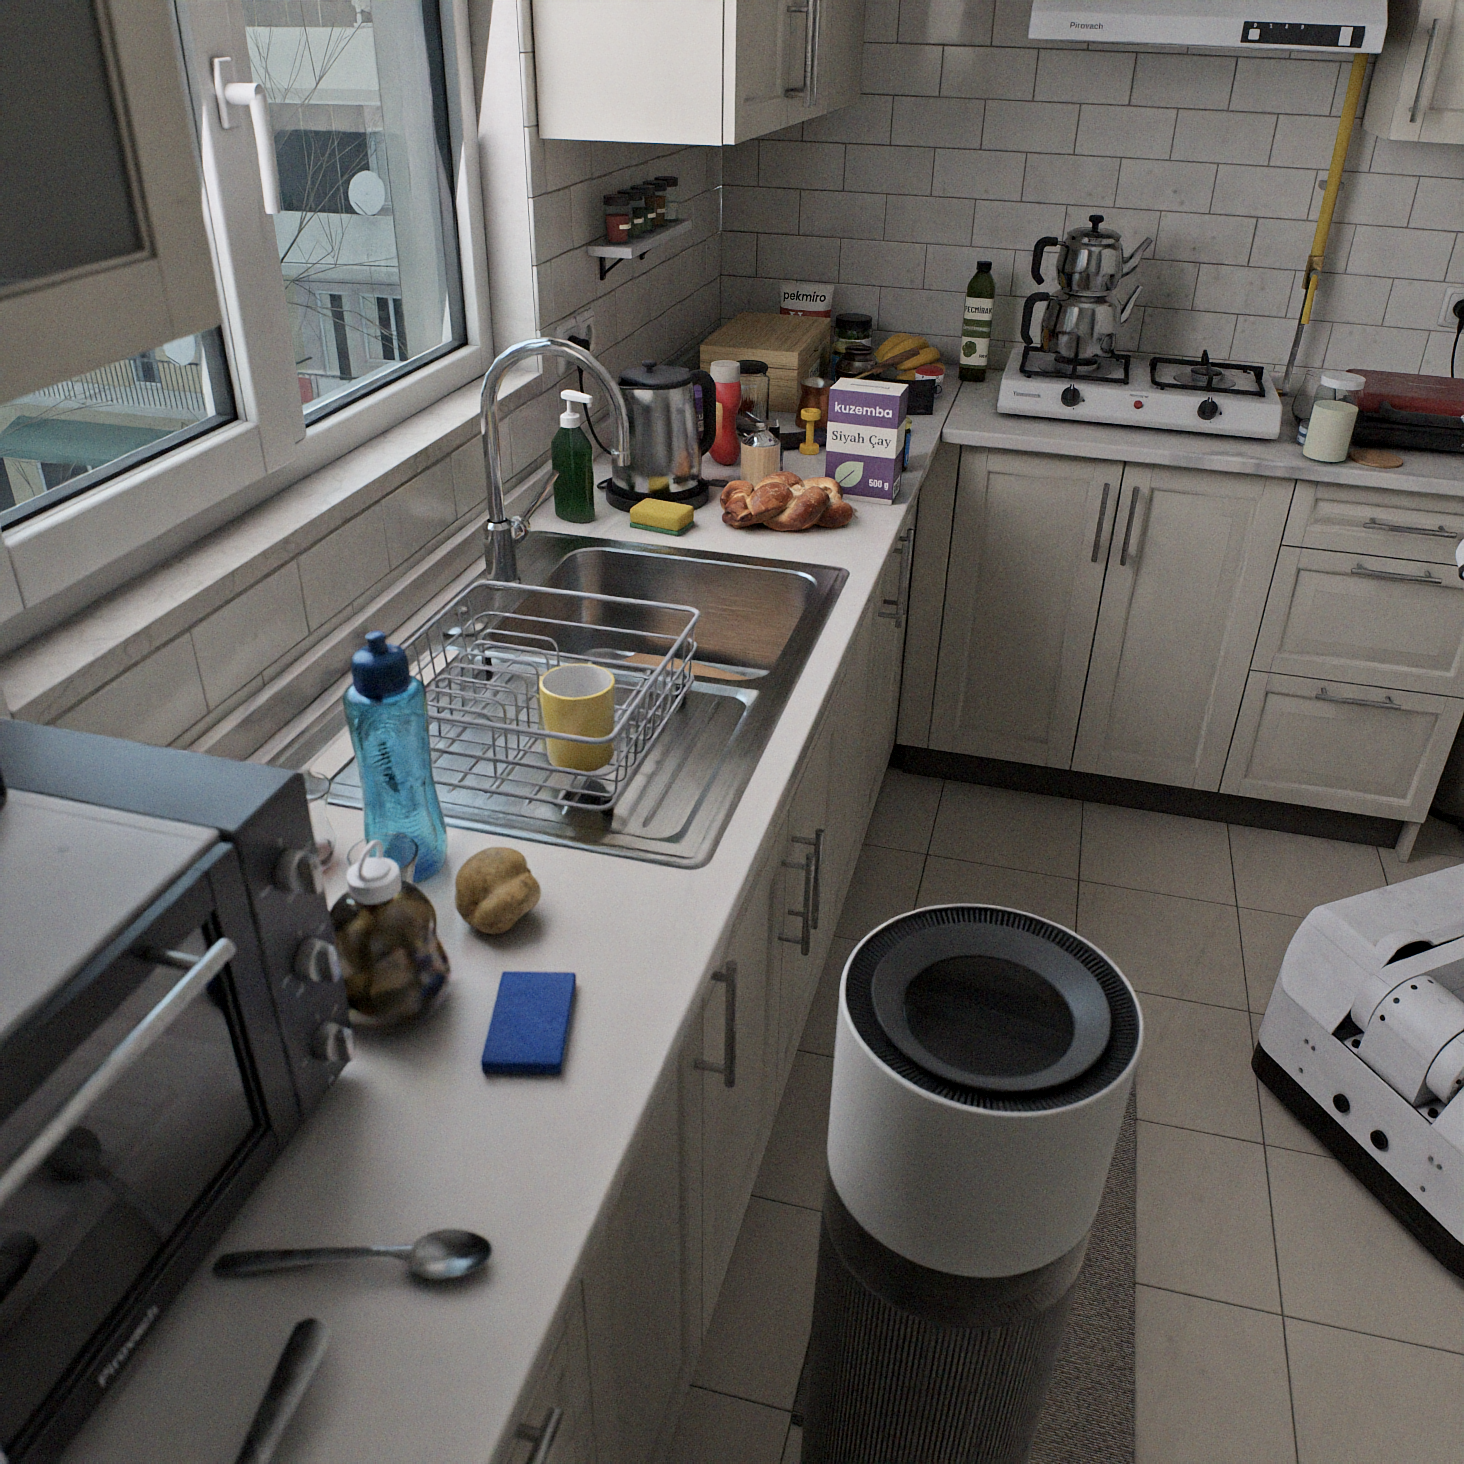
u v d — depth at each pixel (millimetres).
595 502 2115
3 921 708
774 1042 1829
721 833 1281
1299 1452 1624
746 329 2695
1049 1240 979
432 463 1764
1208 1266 1871
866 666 2232
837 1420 1185
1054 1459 1608
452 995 1071
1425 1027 1820
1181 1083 2195
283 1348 786
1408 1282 1848
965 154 2739
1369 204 2578
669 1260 1342
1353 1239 1914
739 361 2414
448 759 1408
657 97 1846
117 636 1211
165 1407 750
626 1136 942
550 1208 884
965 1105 897
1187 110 2583
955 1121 903
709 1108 1426
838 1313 1115
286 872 832
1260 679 2634
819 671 1598
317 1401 756
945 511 2638
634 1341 1236
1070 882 2696
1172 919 2591
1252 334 2764
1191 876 2720
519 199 1947
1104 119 2633
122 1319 744
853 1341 1107
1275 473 2382
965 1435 1118
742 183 2895
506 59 1848
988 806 2946
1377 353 2713
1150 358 2847
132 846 773
